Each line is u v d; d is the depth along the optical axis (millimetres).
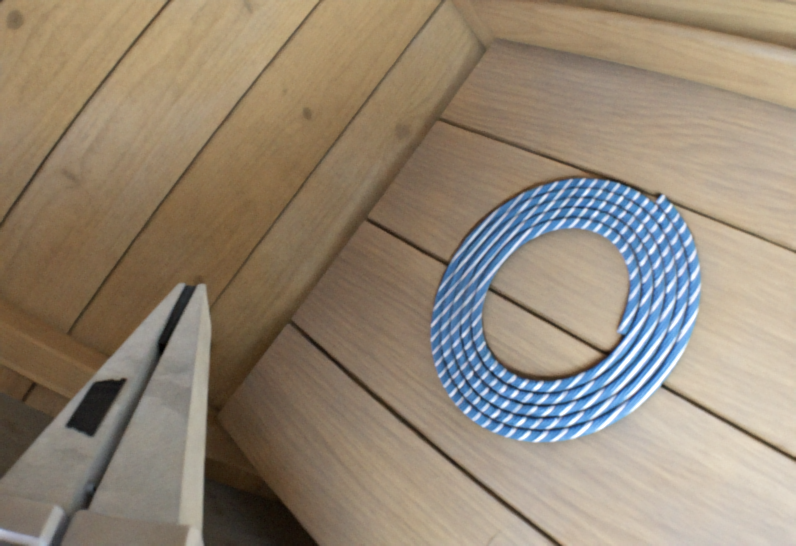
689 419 420
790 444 353
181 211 736
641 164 573
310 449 634
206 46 692
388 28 815
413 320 648
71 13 602
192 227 750
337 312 719
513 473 490
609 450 449
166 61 673
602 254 552
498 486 491
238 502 751
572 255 572
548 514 449
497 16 748
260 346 856
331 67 787
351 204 867
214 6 683
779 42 547
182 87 692
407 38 836
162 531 104
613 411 457
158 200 716
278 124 771
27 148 618
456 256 647
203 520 638
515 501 474
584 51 680
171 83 684
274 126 769
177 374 158
